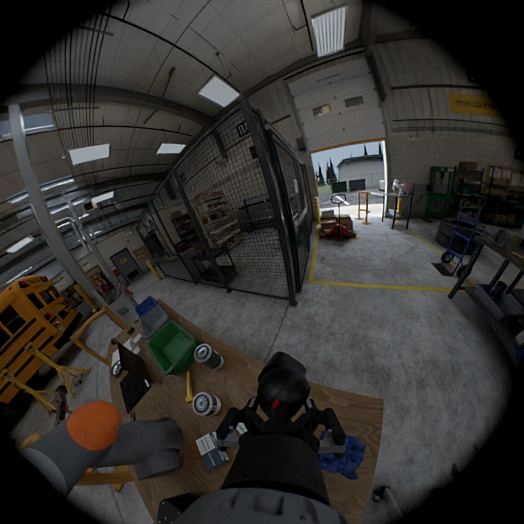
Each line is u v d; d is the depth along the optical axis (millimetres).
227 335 1599
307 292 1800
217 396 417
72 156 1044
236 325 1710
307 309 1546
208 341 714
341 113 1888
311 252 2752
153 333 741
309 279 2025
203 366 569
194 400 342
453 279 625
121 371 576
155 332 754
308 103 2110
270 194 1012
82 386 901
